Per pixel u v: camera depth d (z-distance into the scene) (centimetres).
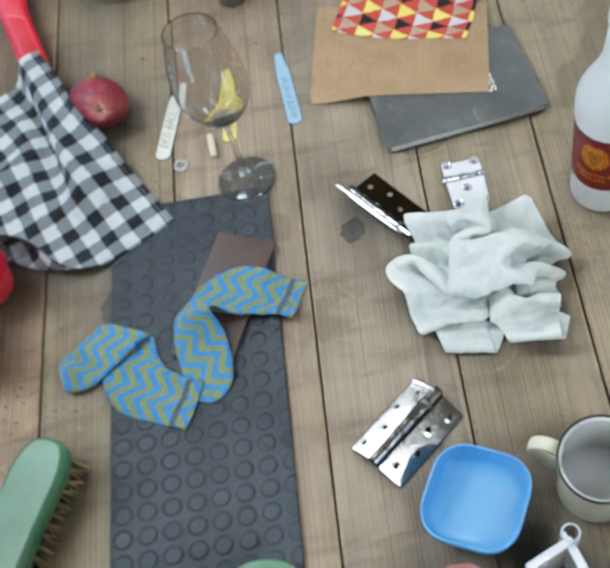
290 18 124.3
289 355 99.7
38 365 99.7
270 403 96.6
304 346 100.2
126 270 104.9
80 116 110.5
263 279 102.8
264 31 123.3
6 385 98.6
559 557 83.5
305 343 100.4
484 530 89.5
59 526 91.0
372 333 100.8
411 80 116.8
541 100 115.0
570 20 123.2
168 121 115.7
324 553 89.2
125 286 103.8
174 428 95.4
